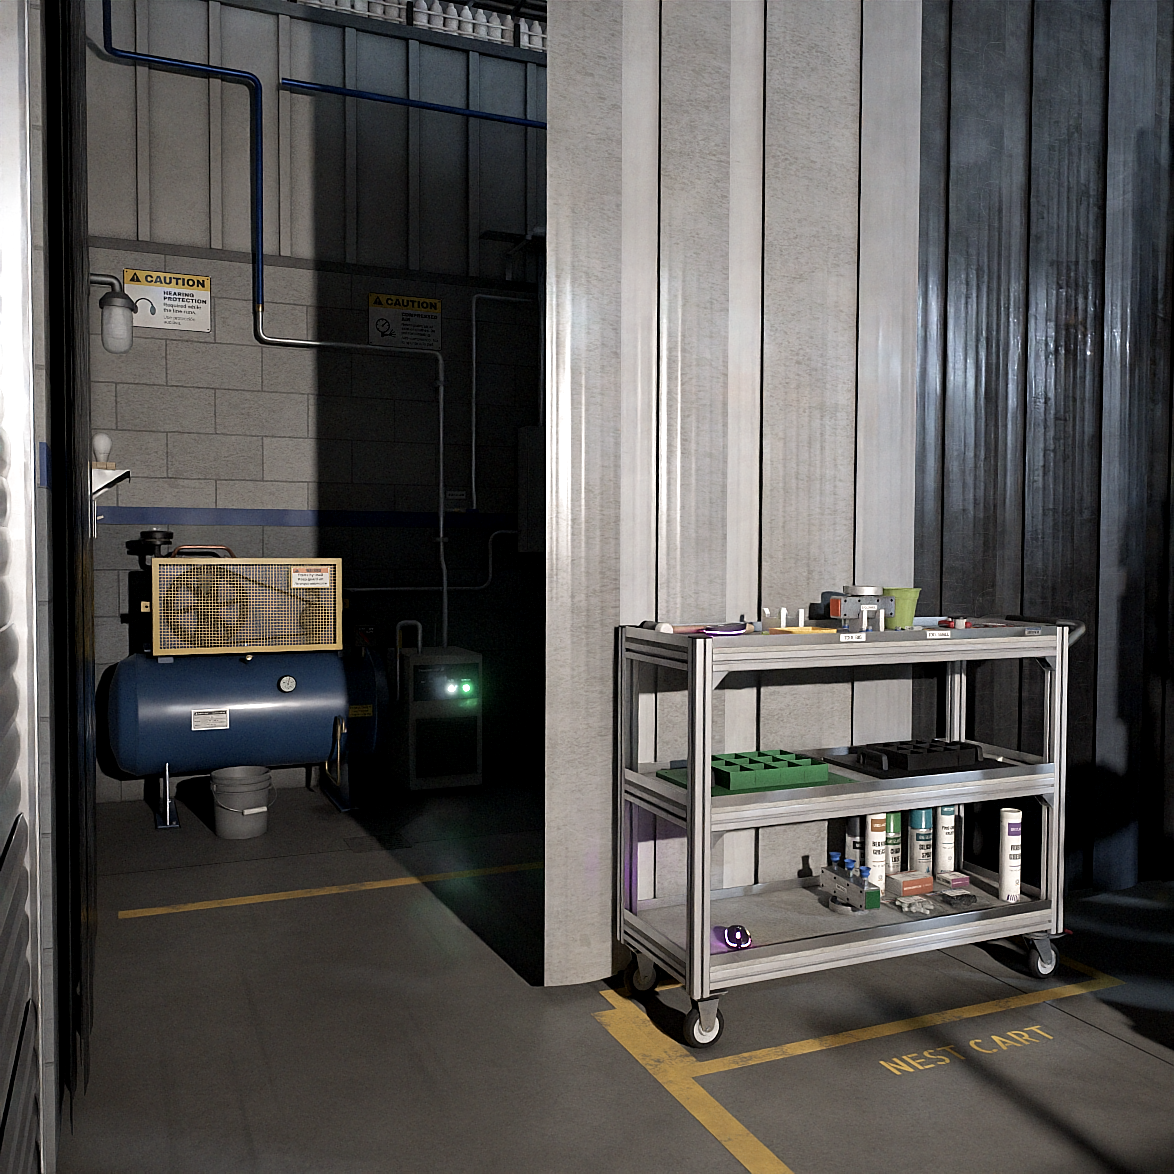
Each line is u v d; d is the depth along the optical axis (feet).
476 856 12.873
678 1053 7.847
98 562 15.376
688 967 7.796
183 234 15.767
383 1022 8.346
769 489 9.465
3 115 5.978
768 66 9.336
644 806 8.427
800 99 9.465
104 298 10.728
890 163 9.853
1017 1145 6.651
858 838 9.504
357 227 16.757
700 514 9.179
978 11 10.212
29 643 6.116
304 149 16.403
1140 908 11.087
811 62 9.496
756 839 9.647
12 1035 5.231
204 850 13.084
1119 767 11.216
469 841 13.534
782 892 9.481
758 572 9.545
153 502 15.637
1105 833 11.199
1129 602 11.204
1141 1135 6.771
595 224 8.720
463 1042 8.013
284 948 9.884
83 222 8.580
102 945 9.941
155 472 15.634
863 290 9.807
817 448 9.655
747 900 9.260
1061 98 10.657
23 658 6.106
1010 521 10.684
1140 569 11.286
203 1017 8.423
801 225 9.509
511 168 17.712
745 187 9.358
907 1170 6.378
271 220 16.248
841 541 9.882
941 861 9.937
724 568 9.322
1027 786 8.921
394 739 16.548
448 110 16.820
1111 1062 7.738
